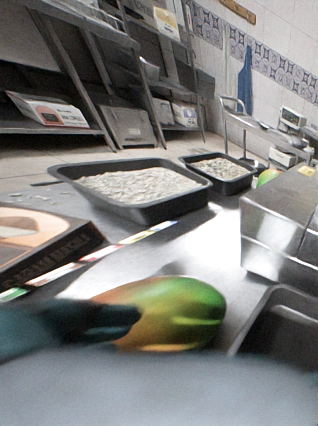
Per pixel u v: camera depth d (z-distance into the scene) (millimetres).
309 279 231
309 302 227
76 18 1152
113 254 203
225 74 2601
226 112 1127
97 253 159
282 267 224
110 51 1720
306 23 2131
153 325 109
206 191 320
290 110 2443
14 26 1001
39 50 1102
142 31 1875
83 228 184
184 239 259
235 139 3315
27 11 1019
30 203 205
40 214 173
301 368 198
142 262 210
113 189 229
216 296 160
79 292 166
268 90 2676
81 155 1455
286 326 226
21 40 1036
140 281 127
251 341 192
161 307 117
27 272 147
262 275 250
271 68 2491
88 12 1295
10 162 1144
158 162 310
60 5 1192
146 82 1656
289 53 2344
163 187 277
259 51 2397
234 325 202
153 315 111
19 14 1001
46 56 1133
